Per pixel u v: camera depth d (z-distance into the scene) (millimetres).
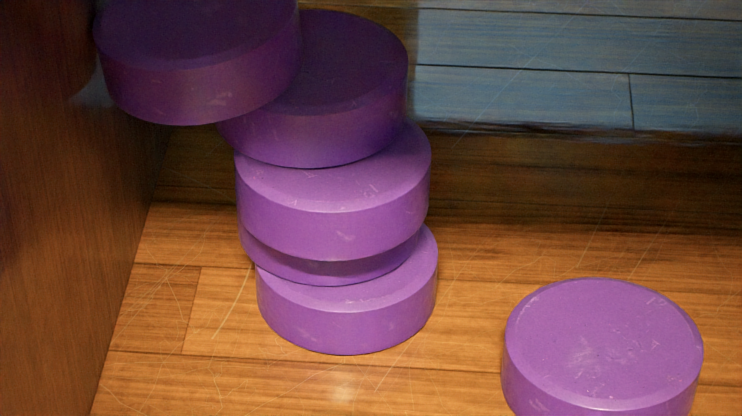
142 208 734
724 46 858
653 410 611
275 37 585
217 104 588
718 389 655
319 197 609
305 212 607
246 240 669
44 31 538
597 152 784
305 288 661
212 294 704
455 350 675
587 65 845
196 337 683
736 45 859
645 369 621
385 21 881
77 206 603
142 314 695
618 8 890
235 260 722
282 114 603
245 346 678
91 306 638
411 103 819
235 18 594
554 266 717
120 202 683
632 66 844
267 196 613
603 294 655
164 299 702
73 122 588
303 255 624
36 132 536
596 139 793
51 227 564
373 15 886
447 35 869
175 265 720
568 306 650
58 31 558
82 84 599
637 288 658
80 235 611
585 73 839
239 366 668
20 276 526
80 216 609
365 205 607
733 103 816
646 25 875
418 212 632
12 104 504
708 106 814
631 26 875
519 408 636
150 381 662
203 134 799
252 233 636
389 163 626
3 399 515
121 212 686
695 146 787
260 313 694
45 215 555
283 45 592
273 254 656
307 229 613
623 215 745
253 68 584
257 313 694
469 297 701
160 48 585
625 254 723
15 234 517
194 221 745
